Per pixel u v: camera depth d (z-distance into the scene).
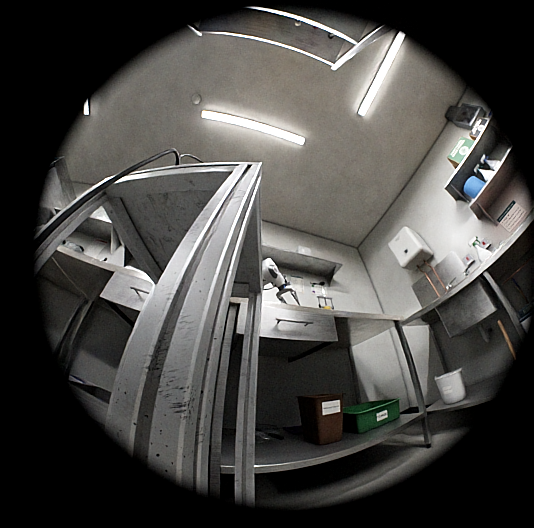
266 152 1.695
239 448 0.217
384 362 1.428
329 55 0.530
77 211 0.171
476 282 0.675
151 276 0.449
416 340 1.377
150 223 0.347
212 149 1.619
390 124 1.379
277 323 0.658
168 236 0.381
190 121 1.348
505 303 0.428
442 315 0.861
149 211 0.322
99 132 1.106
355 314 0.858
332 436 0.496
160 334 0.067
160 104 1.131
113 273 0.535
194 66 0.917
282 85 1.168
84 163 1.316
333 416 0.561
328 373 1.211
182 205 0.320
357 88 1.144
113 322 0.849
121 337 0.819
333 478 0.391
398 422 0.537
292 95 1.245
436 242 1.413
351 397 1.099
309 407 0.619
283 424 0.844
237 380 0.976
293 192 2.079
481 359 0.692
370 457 0.523
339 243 2.718
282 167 1.833
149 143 1.428
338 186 2.009
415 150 1.552
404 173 1.801
